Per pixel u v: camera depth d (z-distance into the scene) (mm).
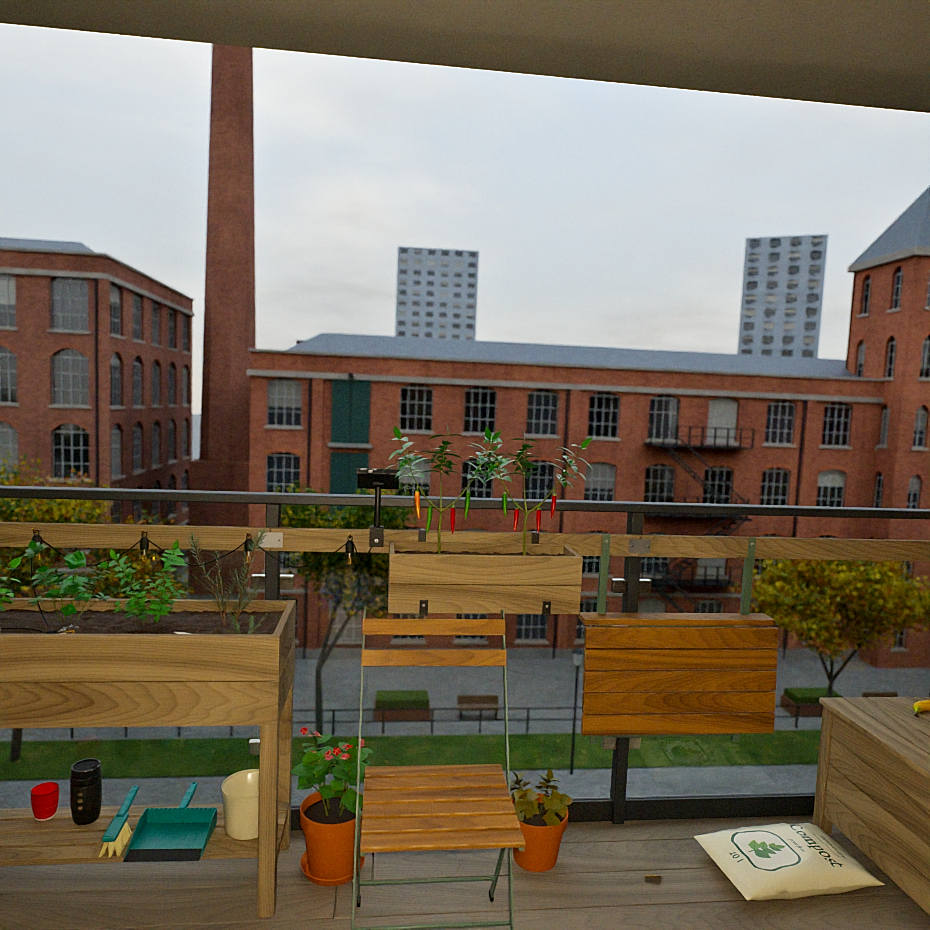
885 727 2187
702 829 2399
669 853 2261
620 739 2382
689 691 2277
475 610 2043
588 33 1990
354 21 1977
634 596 2339
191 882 2037
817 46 2009
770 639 2290
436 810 1657
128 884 2018
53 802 2041
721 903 2040
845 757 2287
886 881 2168
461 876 2112
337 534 2179
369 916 1935
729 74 2197
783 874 2056
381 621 1954
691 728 2266
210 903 1957
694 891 2087
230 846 1958
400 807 1663
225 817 2006
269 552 2190
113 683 1805
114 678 1804
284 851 2194
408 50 2129
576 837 2325
